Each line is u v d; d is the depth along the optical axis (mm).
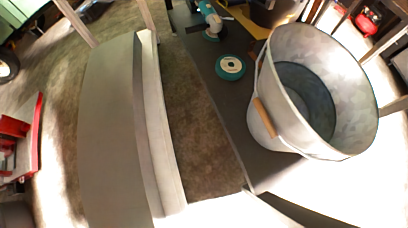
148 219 298
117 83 448
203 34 538
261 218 486
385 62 836
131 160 356
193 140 621
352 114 205
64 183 539
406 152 456
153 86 551
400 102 187
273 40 222
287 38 244
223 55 486
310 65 294
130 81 446
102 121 399
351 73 203
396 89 689
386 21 716
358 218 392
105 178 336
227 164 579
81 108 421
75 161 589
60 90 777
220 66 465
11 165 398
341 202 454
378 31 876
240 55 511
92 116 407
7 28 508
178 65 767
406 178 383
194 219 500
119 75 460
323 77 283
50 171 559
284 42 254
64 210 479
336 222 96
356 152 127
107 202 311
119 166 349
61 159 591
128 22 986
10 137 403
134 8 1083
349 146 164
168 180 428
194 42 544
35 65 992
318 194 493
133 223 292
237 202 520
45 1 640
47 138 640
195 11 606
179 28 585
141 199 318
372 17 723
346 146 171
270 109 215
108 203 310
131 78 451
